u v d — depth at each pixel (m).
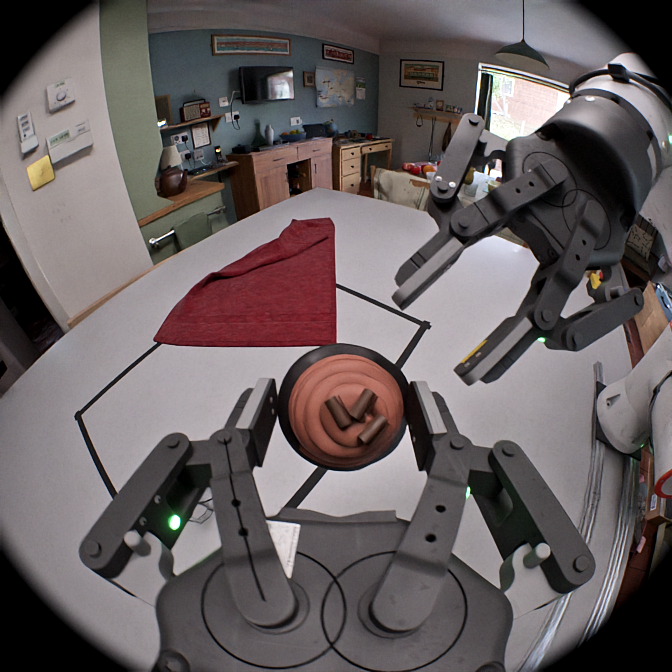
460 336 0.522
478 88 2.427
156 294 0.642
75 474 0.289
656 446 0.165
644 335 1.376
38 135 0.340
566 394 0.403
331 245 0.774
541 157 0.095
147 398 0.420
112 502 0.052
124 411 0.395
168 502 0.074
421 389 0.114
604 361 0.447
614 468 0.274
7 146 0.263
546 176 0.087
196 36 1.173
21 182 0.365
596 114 0.065
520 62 0.923
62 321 0.659
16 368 0.854
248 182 2.123
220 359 0.489
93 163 0.554
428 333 0.529
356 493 0.323
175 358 0.489
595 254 0.087
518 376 0.444
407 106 3.115
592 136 0.068
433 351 0.496
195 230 1.027
